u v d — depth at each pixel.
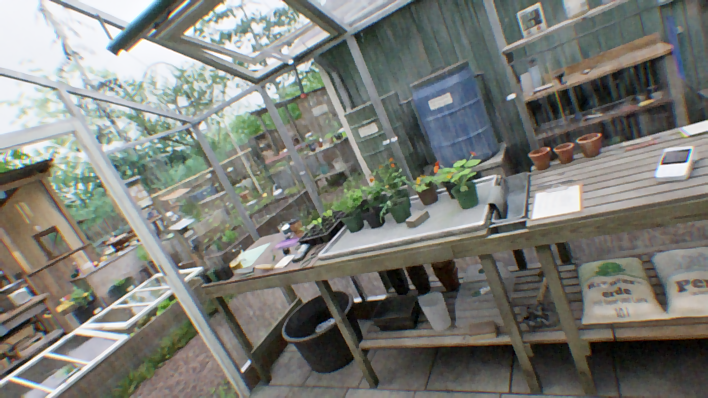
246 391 2.452
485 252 1.416
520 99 1.716
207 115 2.525
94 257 7.127
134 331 4.203
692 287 1.353
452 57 3.661
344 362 2.314
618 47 3.057
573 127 3.048
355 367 2.275
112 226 13.021
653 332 1.331
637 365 1.545
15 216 7.832
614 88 3.240
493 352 1.929
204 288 2.286
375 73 4.036
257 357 2.438
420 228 1.665
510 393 1.676
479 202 1.653
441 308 1.973
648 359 1.549
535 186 1.580
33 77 1.895
